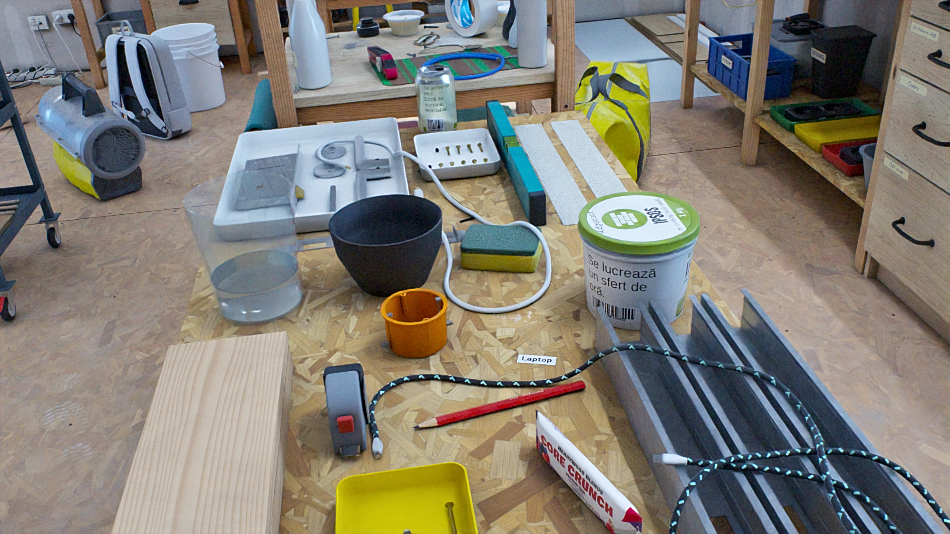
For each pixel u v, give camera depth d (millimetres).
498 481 730
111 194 3280
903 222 2214
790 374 800
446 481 723
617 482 721
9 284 2528
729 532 666
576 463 689
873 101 3184
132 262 2828
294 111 1485
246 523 646
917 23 2065
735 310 2359
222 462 707
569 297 980
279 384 796
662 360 824
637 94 3149
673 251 863
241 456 712
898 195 2227
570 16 1467
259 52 5026
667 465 682
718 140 3433
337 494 694
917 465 1805
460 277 1035
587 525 681
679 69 4264
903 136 2175
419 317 941
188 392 793
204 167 3522
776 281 2477
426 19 4627
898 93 2174
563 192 1226
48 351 2393
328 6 2927
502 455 758
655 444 710
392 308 920
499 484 727
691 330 897
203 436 737
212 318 989
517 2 1513
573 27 1477
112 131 3139
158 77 3681
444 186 1272
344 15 4763
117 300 2616
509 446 768
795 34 3325
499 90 1541
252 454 713
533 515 694
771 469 648
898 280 2354
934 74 2025
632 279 876
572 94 1538
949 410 1948
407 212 1059
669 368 805
